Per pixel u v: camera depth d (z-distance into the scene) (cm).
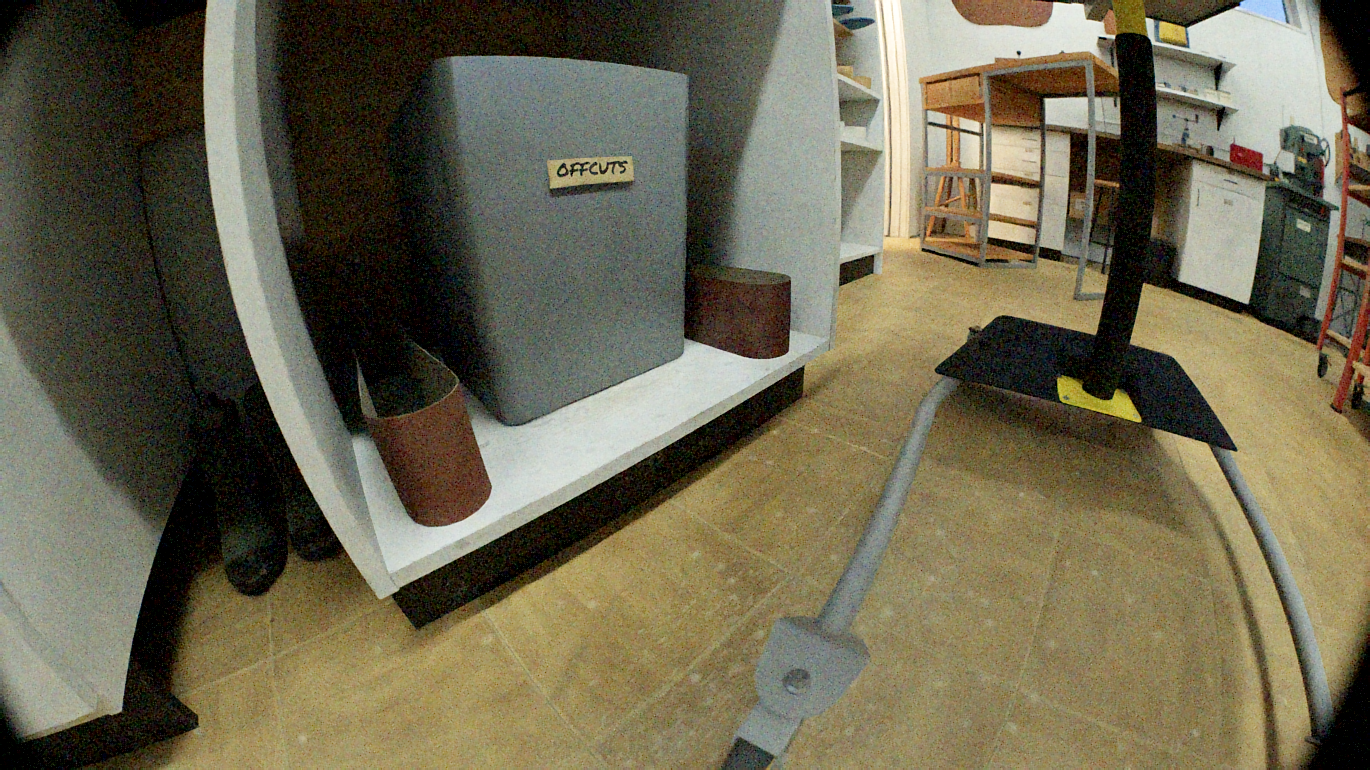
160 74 25.4
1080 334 48.4
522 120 32.6
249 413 41.7
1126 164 29.2
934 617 30.2
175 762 10.6
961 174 166.0
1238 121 83.0
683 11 55.5
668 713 26.0
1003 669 23.5
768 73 51.0
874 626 30.8
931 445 53.7
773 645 22.7
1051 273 165.9
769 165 57.3
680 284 52.9
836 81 45.9
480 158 31.5
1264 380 48.4
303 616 30.9
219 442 37.6
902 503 35.2
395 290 71.5
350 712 22.9
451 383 33.4
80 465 14.4
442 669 28.6
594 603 36.2
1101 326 38.7
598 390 49.4
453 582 34.1
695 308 60.6
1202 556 22.7
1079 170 198.3
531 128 33.5
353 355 44.0
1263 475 25.9
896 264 173.6
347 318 66.2
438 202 34.4
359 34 49.5
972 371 51.4
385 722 22.9
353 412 48.6
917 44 222.6
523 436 41.8
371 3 48.1
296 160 51.1
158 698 12.6
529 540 39.1
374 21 50.2
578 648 31.7
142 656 17.9
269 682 22.8
